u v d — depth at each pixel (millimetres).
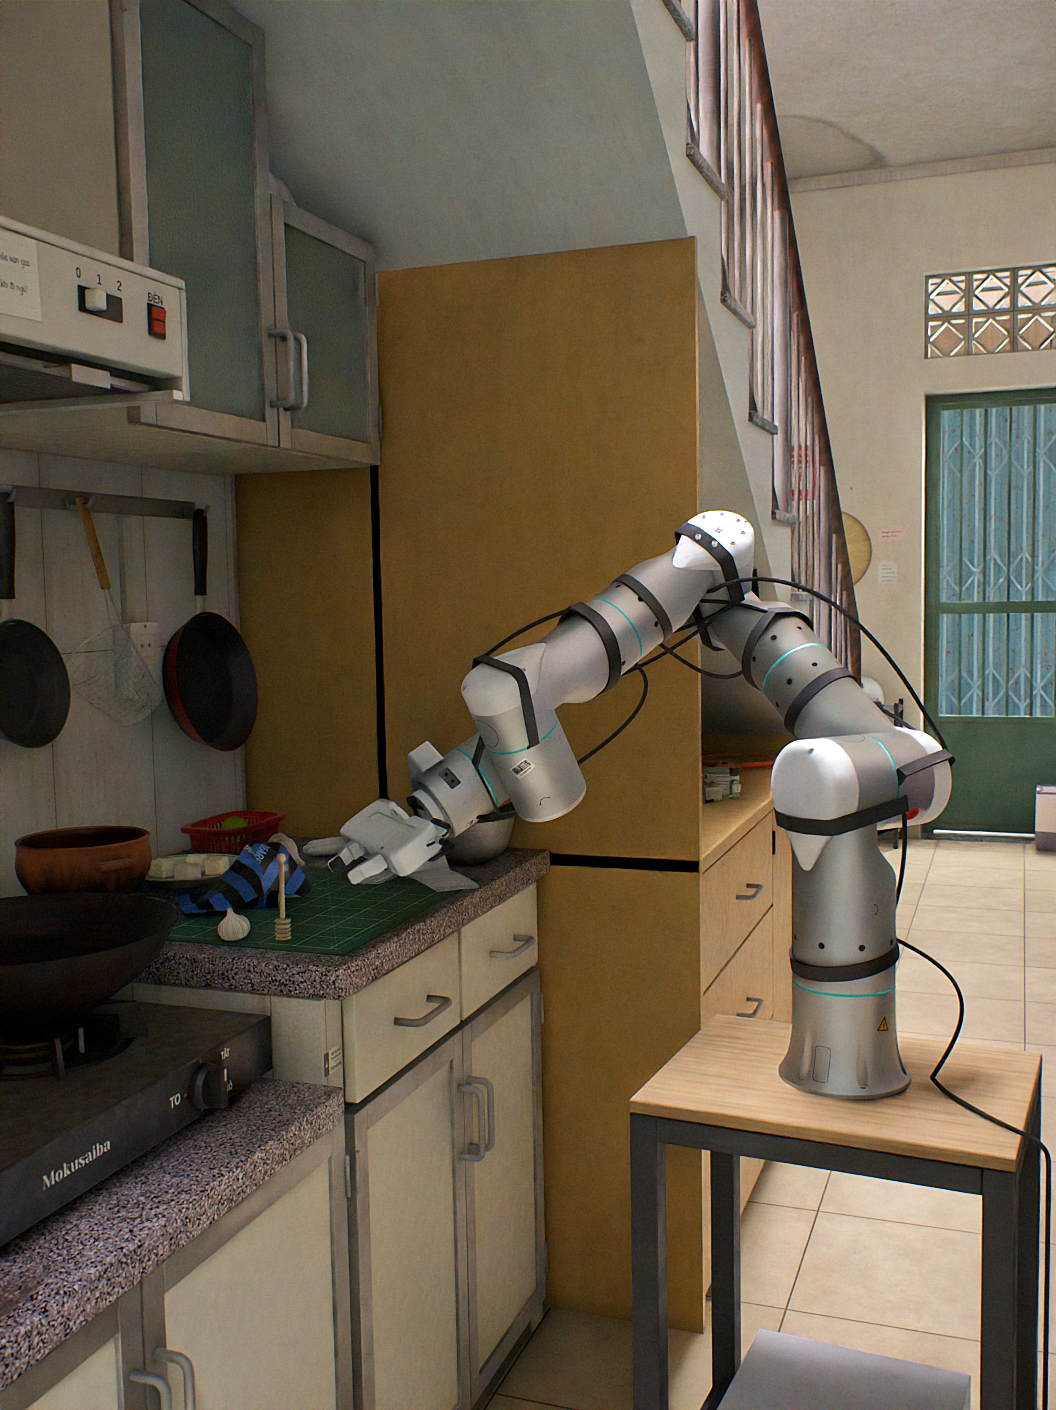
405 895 1964
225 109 1862
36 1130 1266
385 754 2442
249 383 1928
